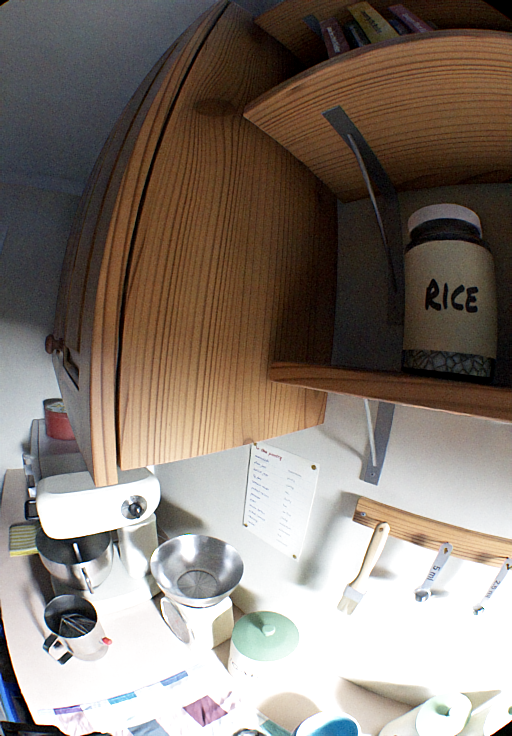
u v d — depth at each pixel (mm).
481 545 174
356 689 215
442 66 59
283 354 281
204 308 204
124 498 493
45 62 197
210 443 224
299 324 296
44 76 252
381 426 301
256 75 197
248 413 253
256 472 466
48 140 567
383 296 304
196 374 206
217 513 556
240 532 497
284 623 328
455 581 192
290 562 396
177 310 187
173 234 175
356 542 312
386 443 294
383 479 296
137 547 524
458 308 150
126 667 255
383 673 205
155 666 279
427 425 260
